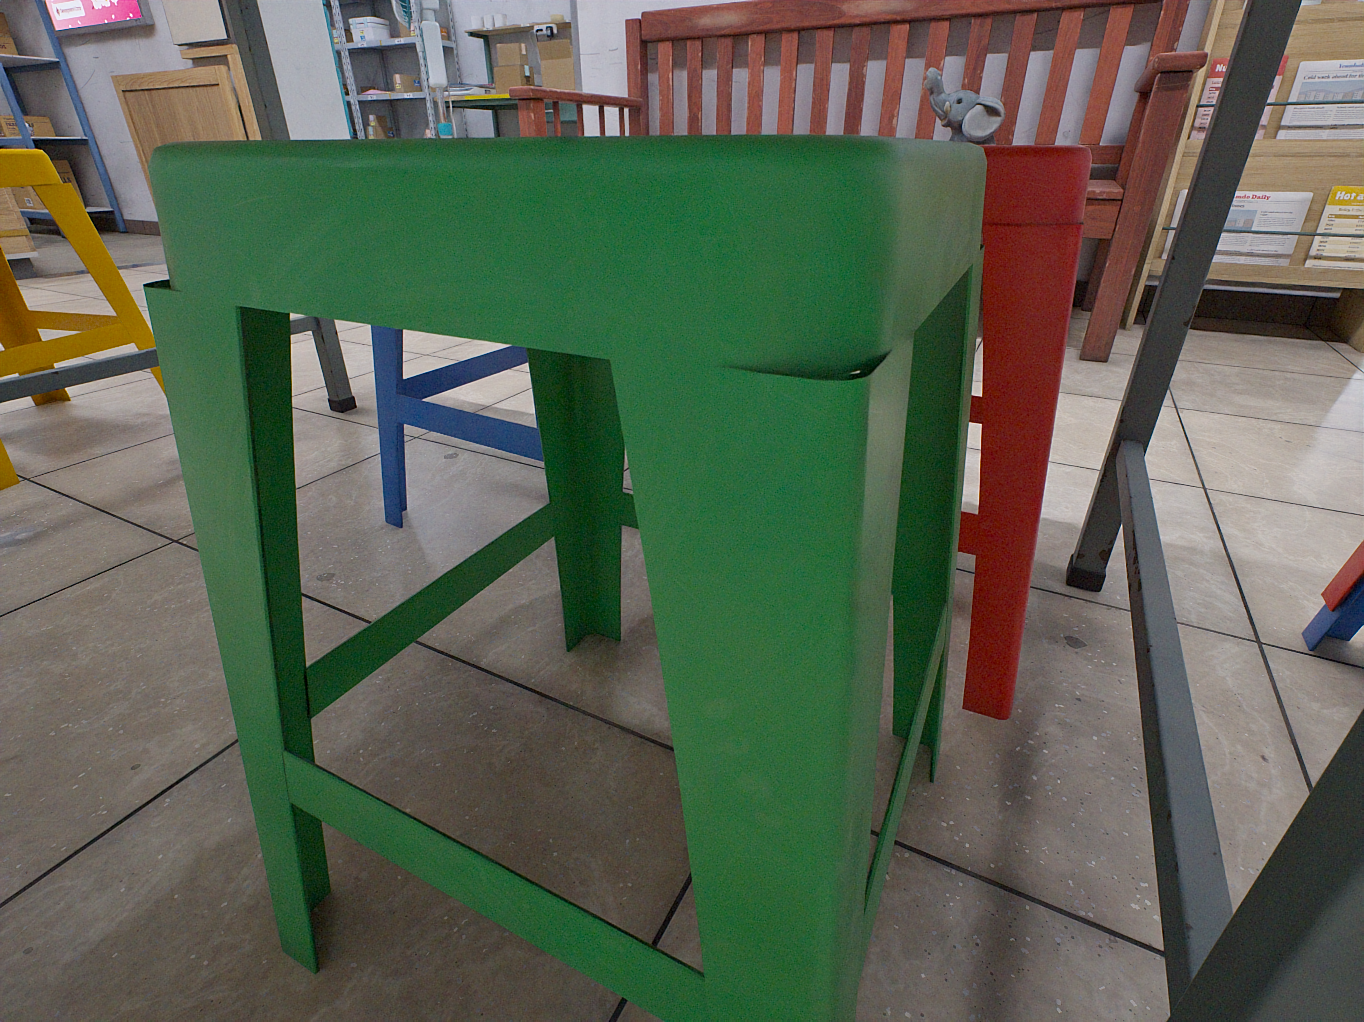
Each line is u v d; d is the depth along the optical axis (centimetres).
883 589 20.3
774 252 14.6
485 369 98.8
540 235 16.7
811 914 20.4
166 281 26.3
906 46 204.5
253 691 32.2
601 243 16.1
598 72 258.6
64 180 407.4
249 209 21.2
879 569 19.2
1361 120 159.6
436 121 610.0
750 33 222.5
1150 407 66.7
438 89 252.0
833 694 17.6
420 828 29.4
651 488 17.8
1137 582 46.8
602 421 55.0
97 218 425.8
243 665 31.8
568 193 16.0
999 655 57.5
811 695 17.7
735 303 15.2
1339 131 161.7
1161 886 28.9
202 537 29.5
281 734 32.6
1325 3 161.6
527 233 16.9
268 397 31.5
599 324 16.8
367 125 648.6
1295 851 18.0
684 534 17.8
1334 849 16.3
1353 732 16.7
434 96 560.2
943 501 44.9
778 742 18.7
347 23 611.0
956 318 38.8
